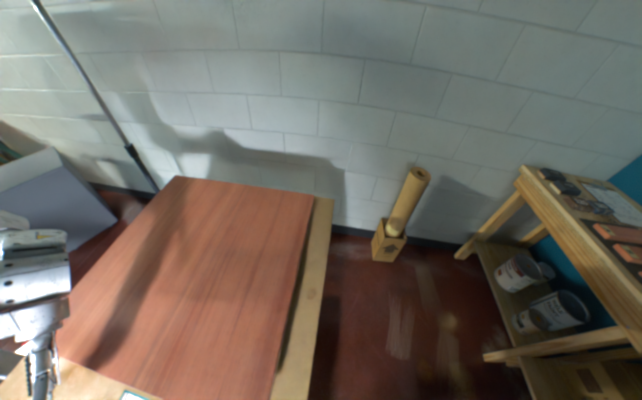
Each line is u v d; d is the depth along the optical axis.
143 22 0.798
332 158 1.199
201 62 0.902
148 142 1.329
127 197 1.849
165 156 1.403
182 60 0.904
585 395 0.700
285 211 0.645
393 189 1.278
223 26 0.782
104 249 1.446
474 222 1.344
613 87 0.655
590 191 0.825
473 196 1.189
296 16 0.727
